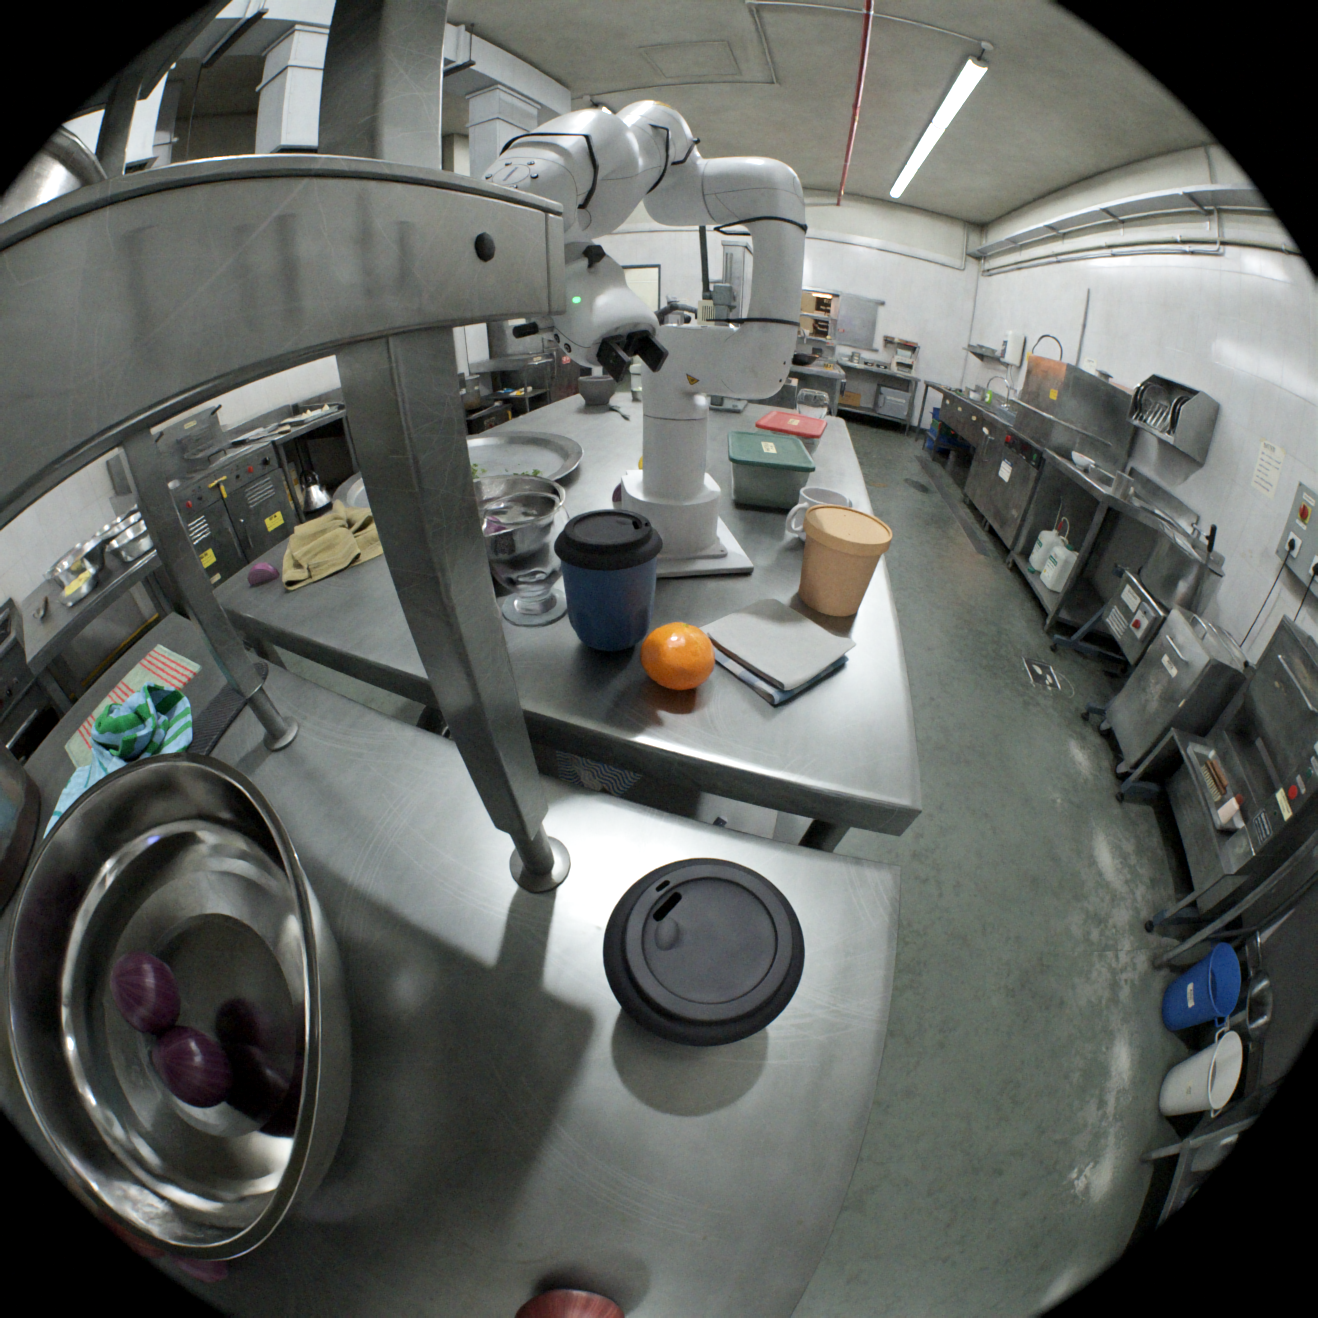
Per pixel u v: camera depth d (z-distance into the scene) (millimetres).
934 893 1035
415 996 243
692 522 550
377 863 320
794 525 691
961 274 3901
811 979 256
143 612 1831
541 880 314
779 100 1793
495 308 95
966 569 2442
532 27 896
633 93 1902
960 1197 353
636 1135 180
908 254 4029
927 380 4633
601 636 423
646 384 473
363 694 1653
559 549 387
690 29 969
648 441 517
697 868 206
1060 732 1430
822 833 418
